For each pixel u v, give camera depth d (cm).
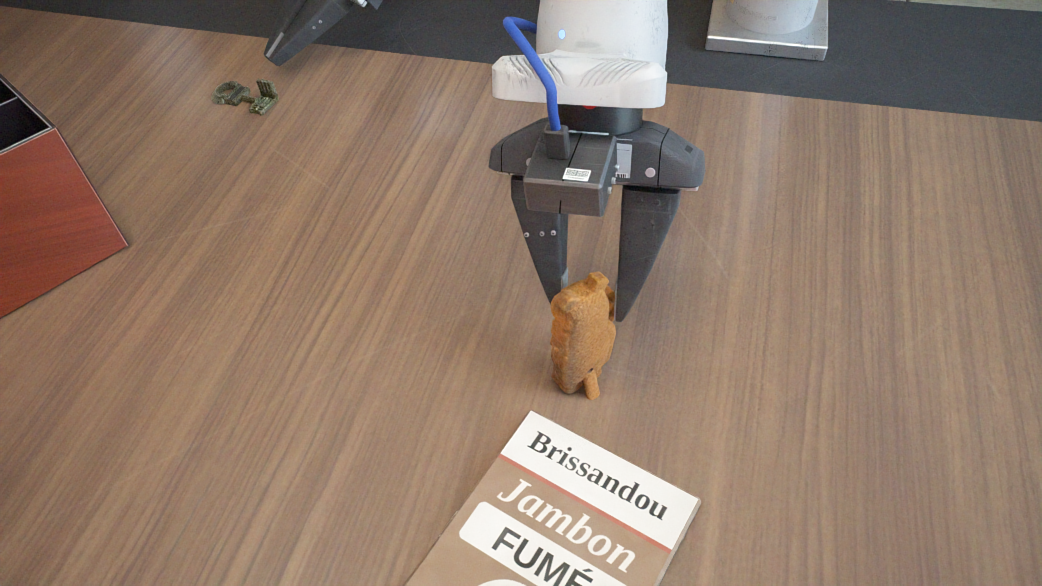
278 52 79.9
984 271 63.5
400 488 53.3
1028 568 48.5
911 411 55.6
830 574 48.6
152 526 52.3
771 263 64.8
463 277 65.1
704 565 49.2
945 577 48.3
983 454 53.4
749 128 75.8
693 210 69.0
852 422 55.2
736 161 72.9
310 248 67.8
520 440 53.9
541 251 51.8
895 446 54.0
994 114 76.2
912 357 58.5
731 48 83.8
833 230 66.9
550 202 41.8
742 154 73.5
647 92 39.4
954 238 65.8
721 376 58.0
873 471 52.9
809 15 83.0
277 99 81.0
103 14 93.6
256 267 66.6
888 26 86.2
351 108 80.1
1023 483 52.0
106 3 95.1
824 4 86.4
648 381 58.0
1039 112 76.1
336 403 57.8
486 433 55.7
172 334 62.4
